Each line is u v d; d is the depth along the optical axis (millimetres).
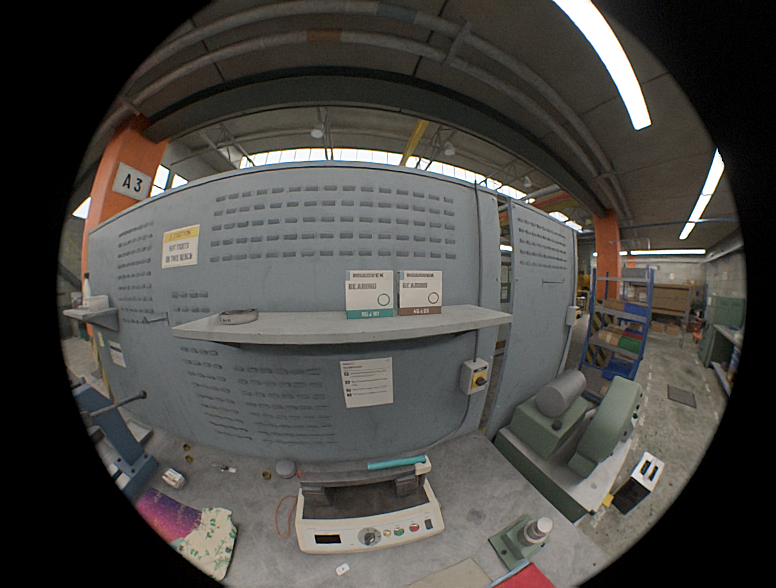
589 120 461
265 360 368
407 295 366
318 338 241
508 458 506
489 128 826
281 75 396
